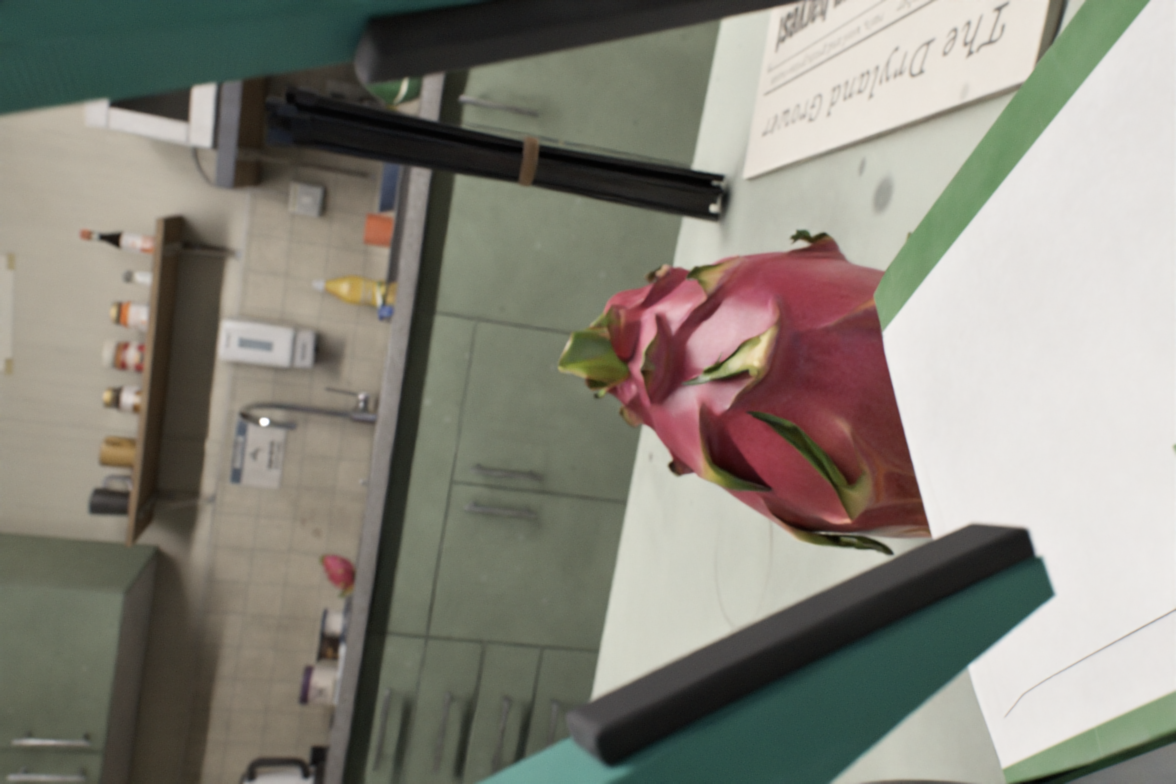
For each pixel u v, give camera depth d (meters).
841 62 0.369
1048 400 0.143
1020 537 0.063
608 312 0.268
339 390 2.699
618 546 2.382
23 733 2.519
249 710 2.929
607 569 2.390
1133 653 0.123
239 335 2.600
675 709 0.053
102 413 2.690
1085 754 0.129
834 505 0.229
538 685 2.428
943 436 0.167
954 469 0.163
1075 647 0.132
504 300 2.208
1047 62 0.155
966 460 0.160
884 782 0.205
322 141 0.455
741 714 0.054
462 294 2.190
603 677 0.601
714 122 0.531
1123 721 0.123
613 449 2.326
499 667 2.401
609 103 2.150
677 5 0.057
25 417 2.663
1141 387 0.127
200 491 2.775
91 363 2.658
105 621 2.489
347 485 2.828
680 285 0.266
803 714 0.055
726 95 0.517
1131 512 0.125
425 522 2.292
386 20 0.050
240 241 2.647
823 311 0.230
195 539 2.802
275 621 2.883
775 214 0.422
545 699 2.439
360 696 2.360
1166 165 0.128
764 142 0.437
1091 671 0.129
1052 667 0.136
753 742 0.054
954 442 0.164
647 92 2.158
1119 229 0.134
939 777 0.258
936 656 0.059
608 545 2.377
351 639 2.283
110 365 2.553
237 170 2.294
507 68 2.102
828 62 0.381
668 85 2.162
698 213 0.489
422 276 2.168
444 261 2.168
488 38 0.052
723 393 0.236
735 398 0.233
